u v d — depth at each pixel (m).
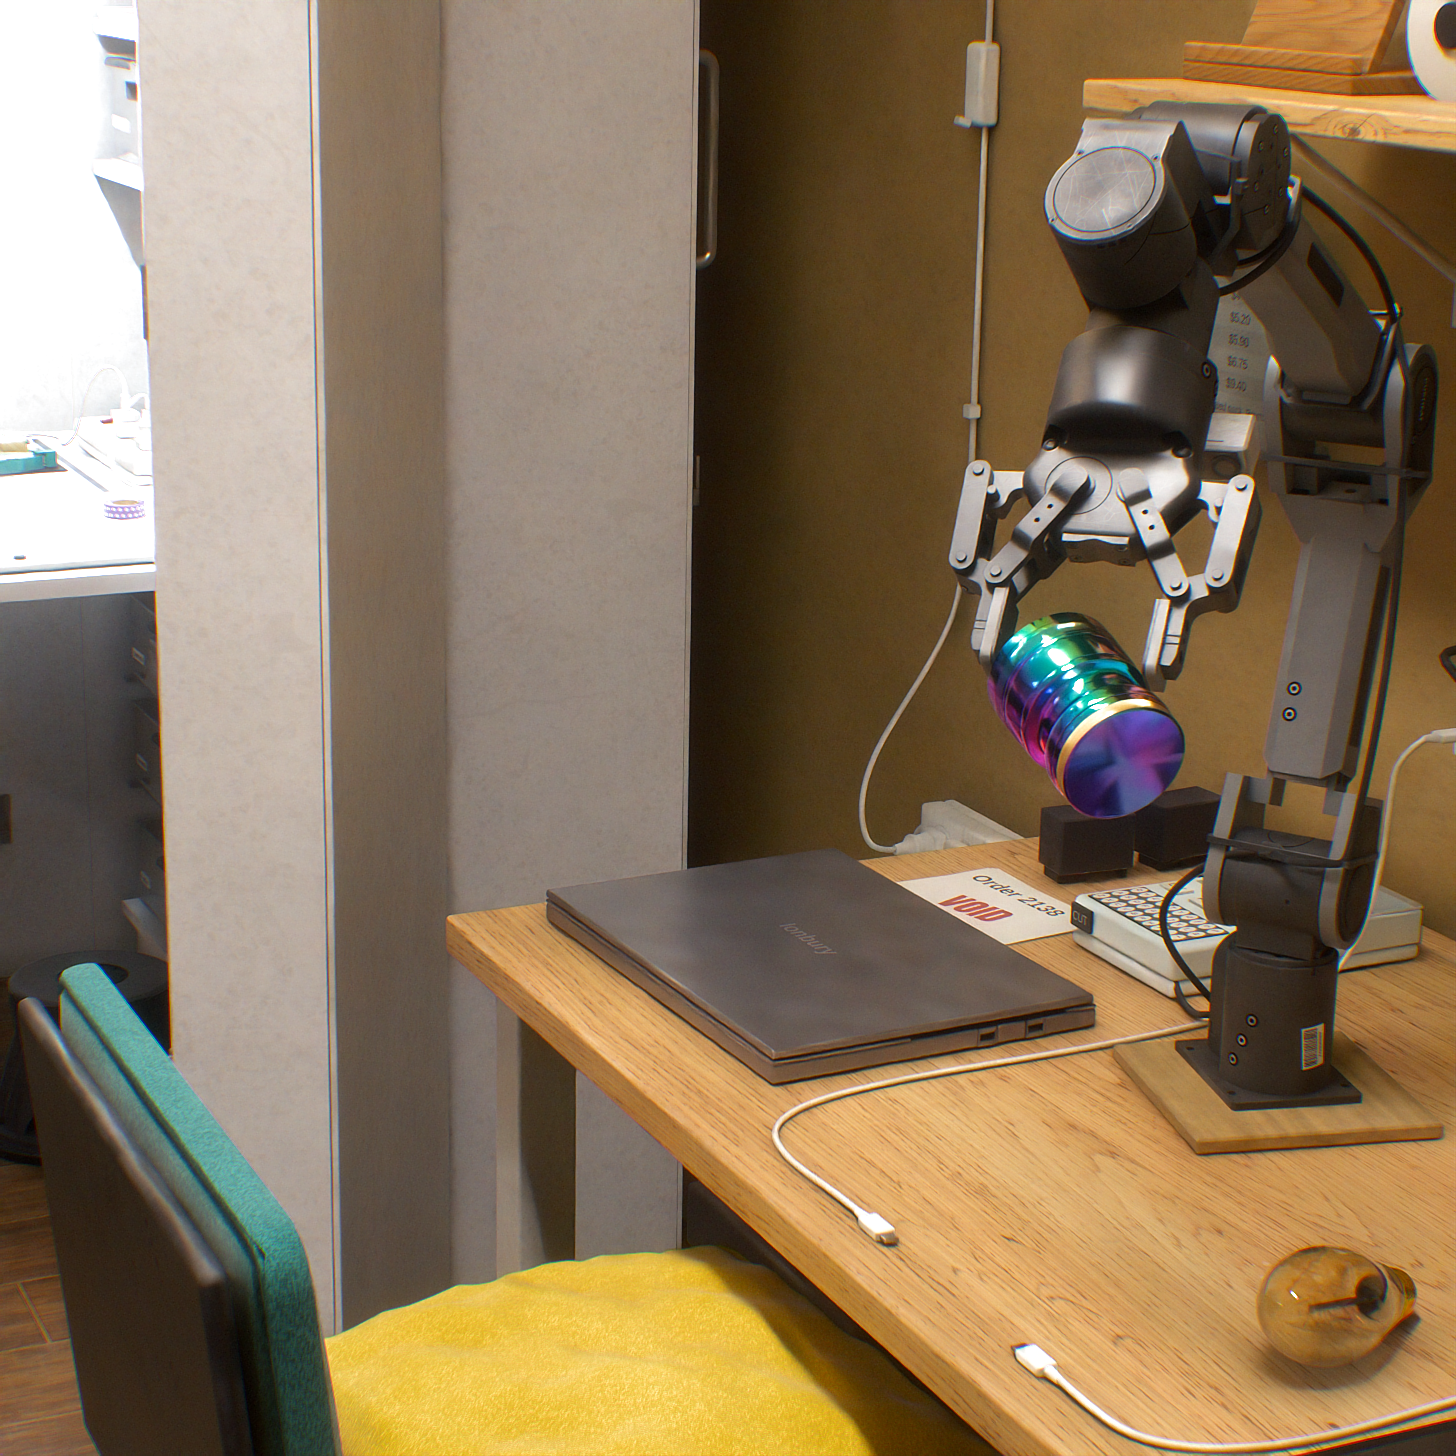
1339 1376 1.403
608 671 2.627
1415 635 2.051
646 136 2.516
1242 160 1.391
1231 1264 1.518
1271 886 1.675
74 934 4.048
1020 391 2.498
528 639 2.586
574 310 2.527
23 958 4.024
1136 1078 1.747
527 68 2.455
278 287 1.955
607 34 2.478
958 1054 1.793
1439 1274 1.511
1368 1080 1.739
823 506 2.852
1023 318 2.482
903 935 1.932
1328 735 1.675
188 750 2.046
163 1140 1.423
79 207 3.805
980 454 2.569
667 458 2.600
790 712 2.963
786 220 2.863
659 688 2.654
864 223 2.720
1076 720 1.275
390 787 2.261
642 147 2.517
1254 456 1.434
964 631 2.626
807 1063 1.744
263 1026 2.096
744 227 2.949
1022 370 2.492
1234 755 2.264
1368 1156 1.655
